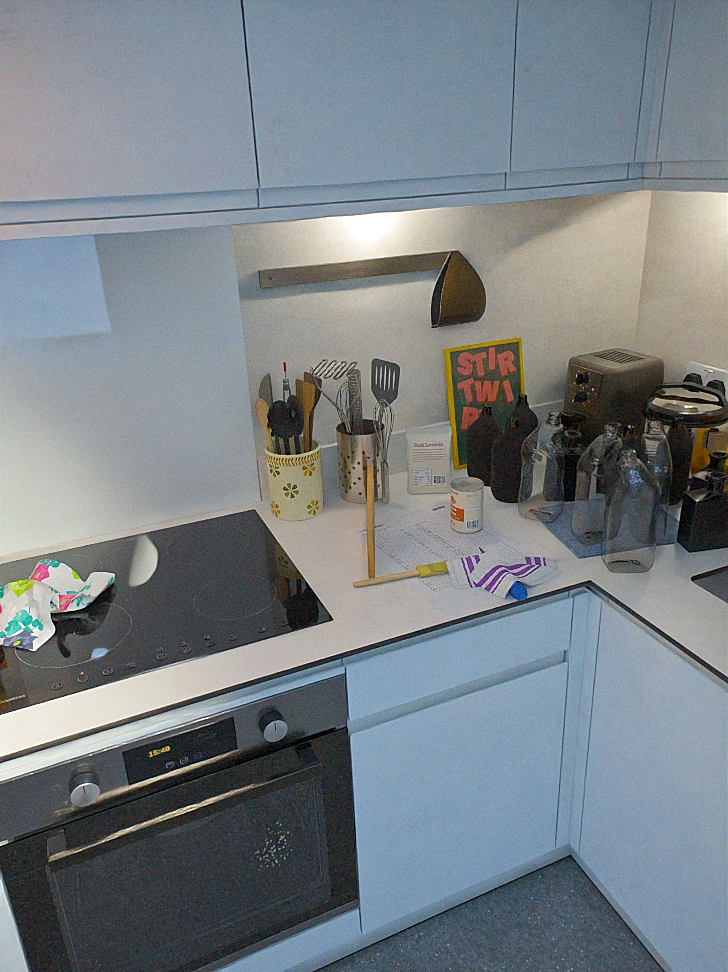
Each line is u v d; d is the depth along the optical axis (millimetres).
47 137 1140
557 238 1978
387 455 1993
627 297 2137
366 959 1746
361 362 1879
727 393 1929
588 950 1746
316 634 1365
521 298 1999
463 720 1523
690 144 1462
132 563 1625
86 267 1550
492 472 1825
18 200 1153
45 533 1710
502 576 1473
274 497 1782
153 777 1269
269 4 1195
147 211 1242
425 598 1458
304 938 1560
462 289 1846
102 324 1600
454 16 1314
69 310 1566
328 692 1356
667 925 1528
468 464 1940
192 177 1237
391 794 1515
